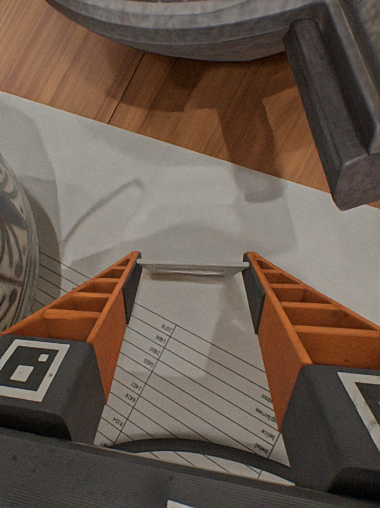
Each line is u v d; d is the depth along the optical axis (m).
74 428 0.067
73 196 0.207
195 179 0.185
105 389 0.091
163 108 0.202
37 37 0.249
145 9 0.104
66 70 0.233
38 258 0.151
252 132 0.181
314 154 0.169
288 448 0.072
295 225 0.163
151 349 0.171
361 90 0.077
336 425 0.052
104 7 0.110
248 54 0.126
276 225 0.166
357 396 0.056
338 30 0.082
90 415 0.078
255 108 0.184
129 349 0.175
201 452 0.148
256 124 0.181
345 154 0.082
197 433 0.156
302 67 0.094
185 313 0.170
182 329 0.169
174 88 0.202
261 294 0.098
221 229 0.174
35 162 0.222
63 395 0.065
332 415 0.054
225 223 0.174
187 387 0.162
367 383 0.058
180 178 0.188
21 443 0.052
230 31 0.098
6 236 0.113
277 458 0.144
